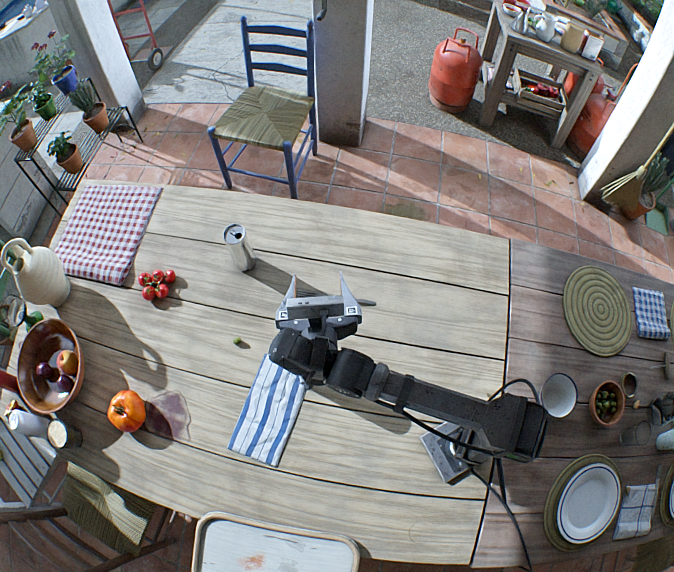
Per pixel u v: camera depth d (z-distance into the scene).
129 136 2.353
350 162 2.199
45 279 0.931
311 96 1.801
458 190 2.128
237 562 0.791
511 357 1.008
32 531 1.341
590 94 1.939
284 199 1.200
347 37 1.560
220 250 1.135
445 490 0.878
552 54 1.647
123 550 1.027
